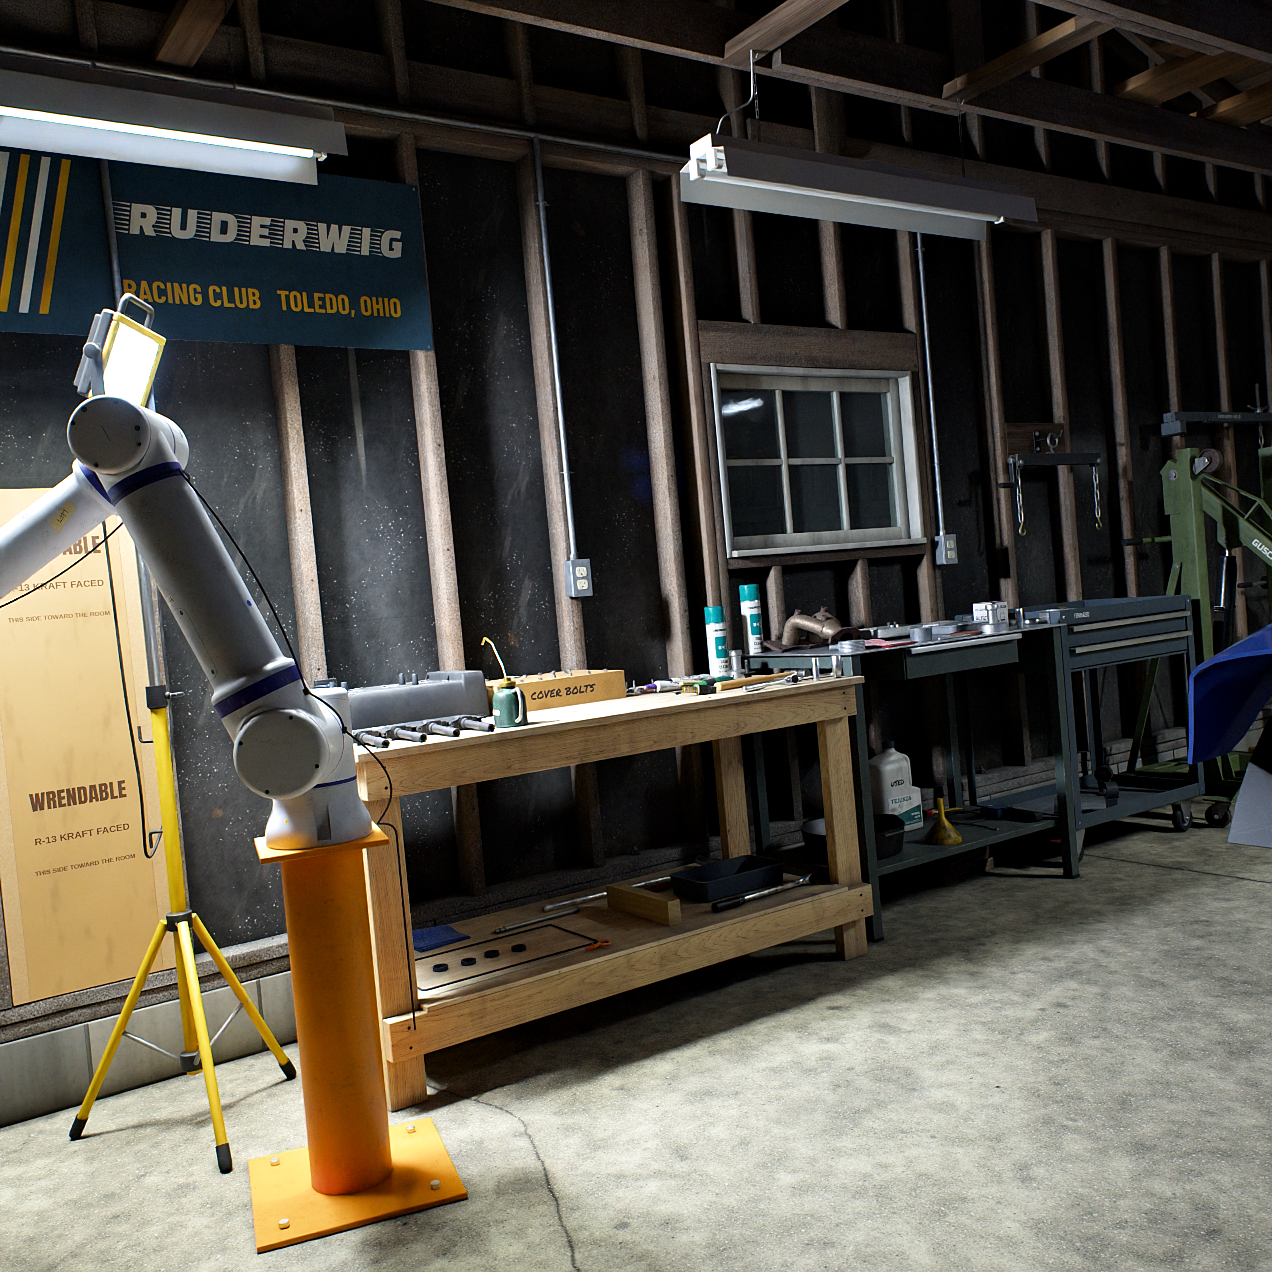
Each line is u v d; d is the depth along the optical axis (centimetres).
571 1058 289.5
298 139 266.7
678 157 390.2
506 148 358.1
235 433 320.6
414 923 337.0
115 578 295.3
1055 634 408.1
